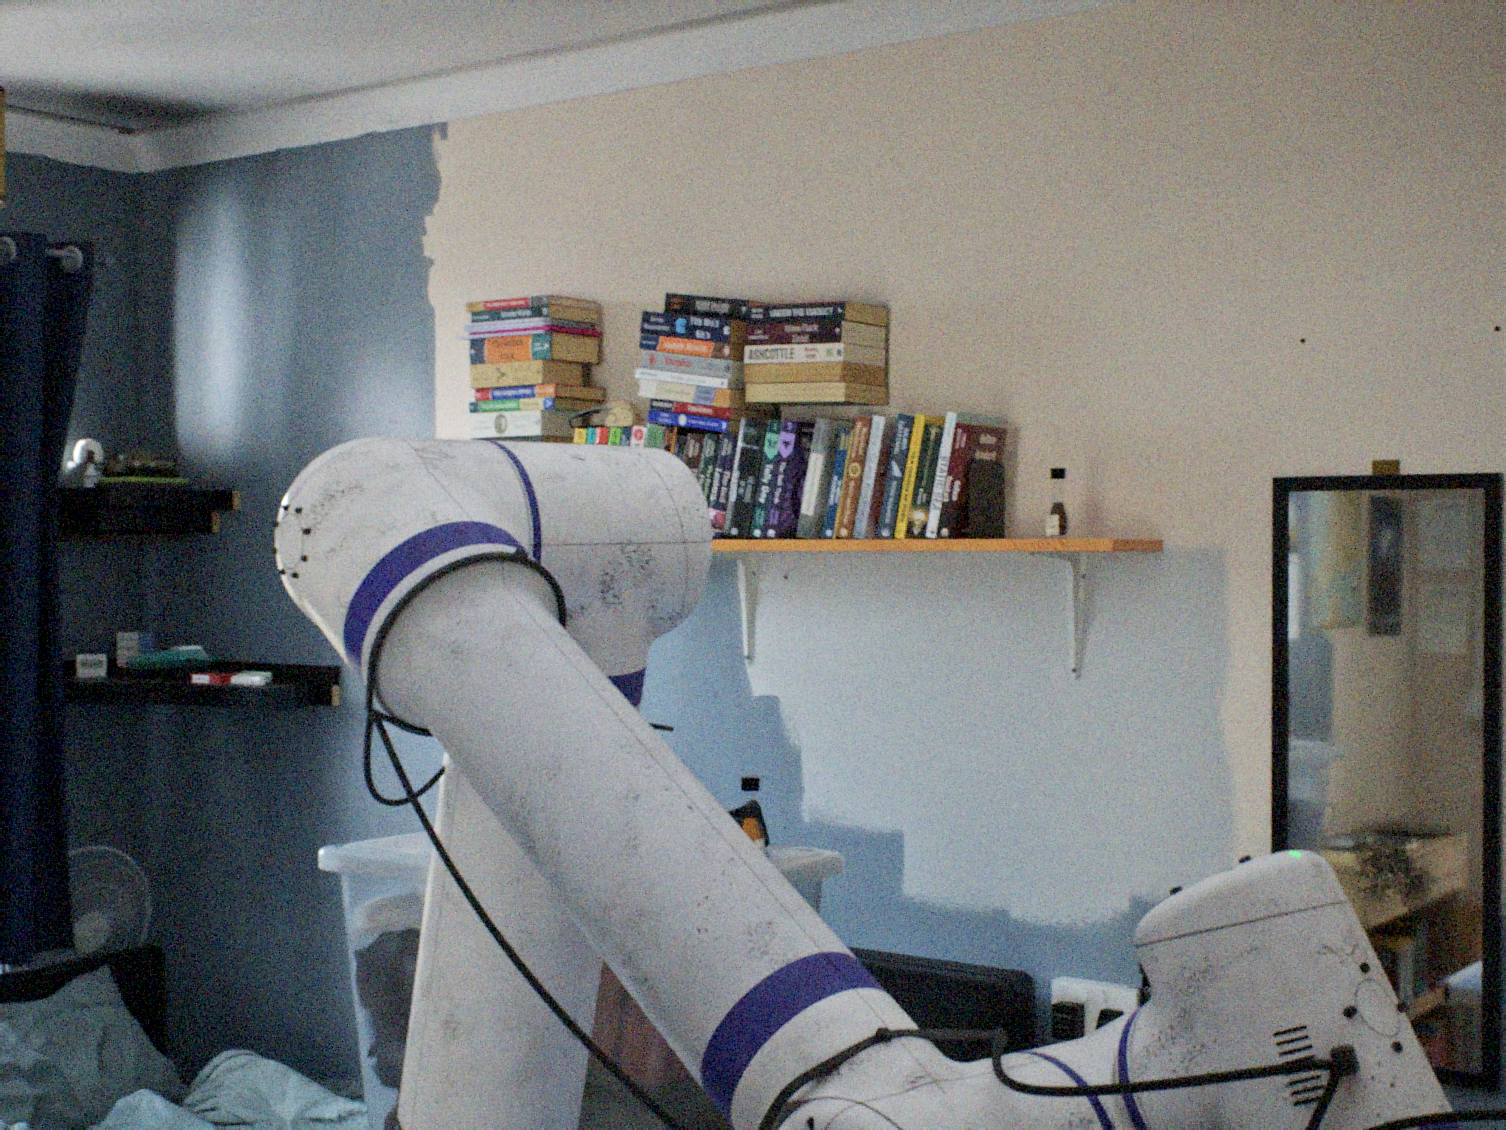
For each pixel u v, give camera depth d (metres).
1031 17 3.242
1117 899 3.171
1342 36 2.947
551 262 3.860
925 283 3.369
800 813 3.528
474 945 1.379
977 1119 0.900
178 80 4.019
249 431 4.381
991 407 3.297
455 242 4.010
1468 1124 2.853
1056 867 3.234
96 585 4.523
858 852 3.458
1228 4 3.050
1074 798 3.214
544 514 1.296
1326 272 2.964
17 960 4.198
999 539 3.090
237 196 4.397
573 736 1.085
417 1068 1.420
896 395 3.405
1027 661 3.262
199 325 4.477
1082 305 3.198
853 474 3.256
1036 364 3.248
